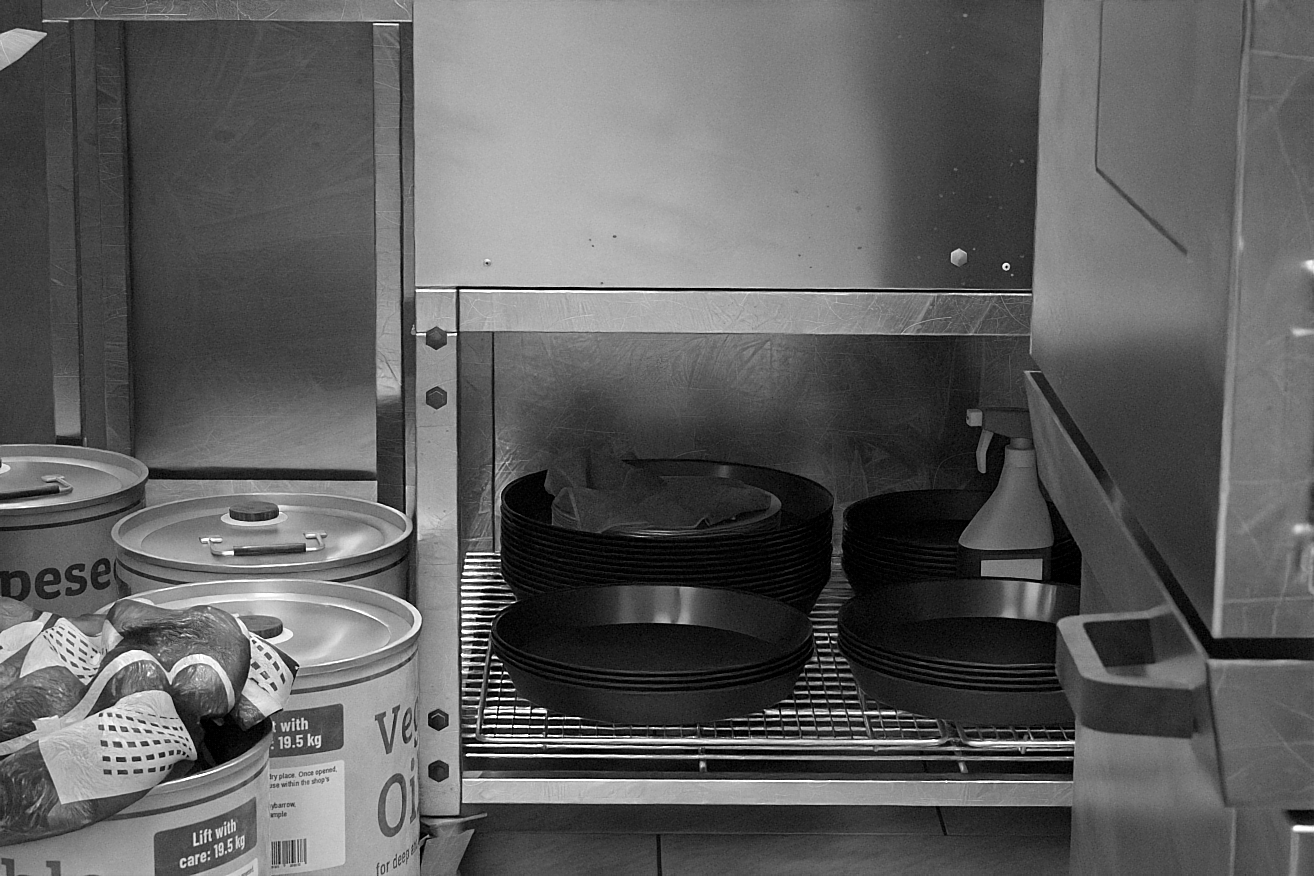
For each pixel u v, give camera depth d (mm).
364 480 3852
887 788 2986
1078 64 1826
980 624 3272
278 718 2618
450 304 2873
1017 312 2881
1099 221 1743
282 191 3775
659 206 2856
